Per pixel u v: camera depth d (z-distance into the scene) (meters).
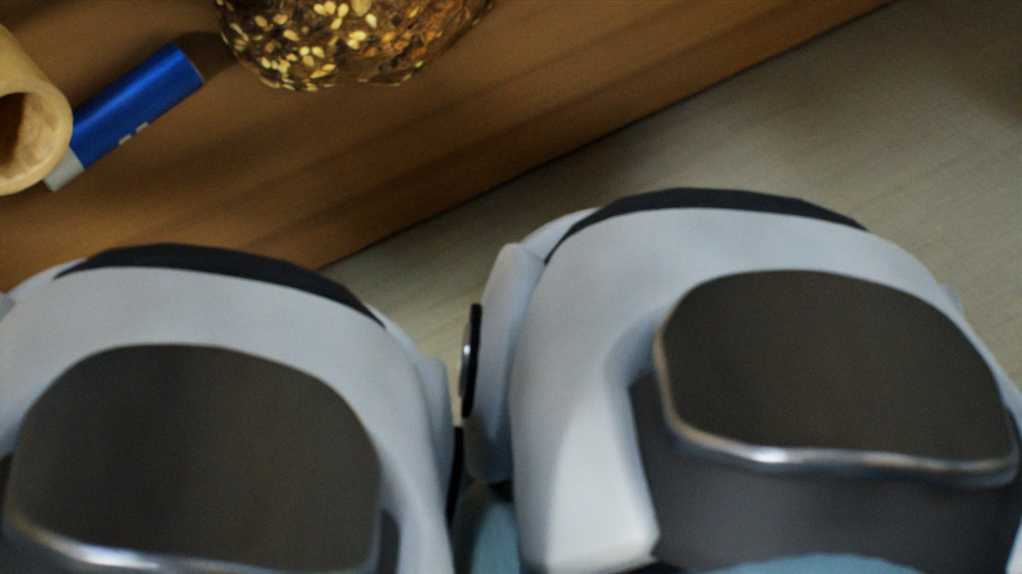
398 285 0.713
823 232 0.074
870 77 0.769
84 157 0.632
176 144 0.665
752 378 0.059
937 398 0.059
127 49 0.639
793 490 0.056
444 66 0.703
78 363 0.058
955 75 0.766
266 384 0.058
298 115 0.683
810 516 0.056
